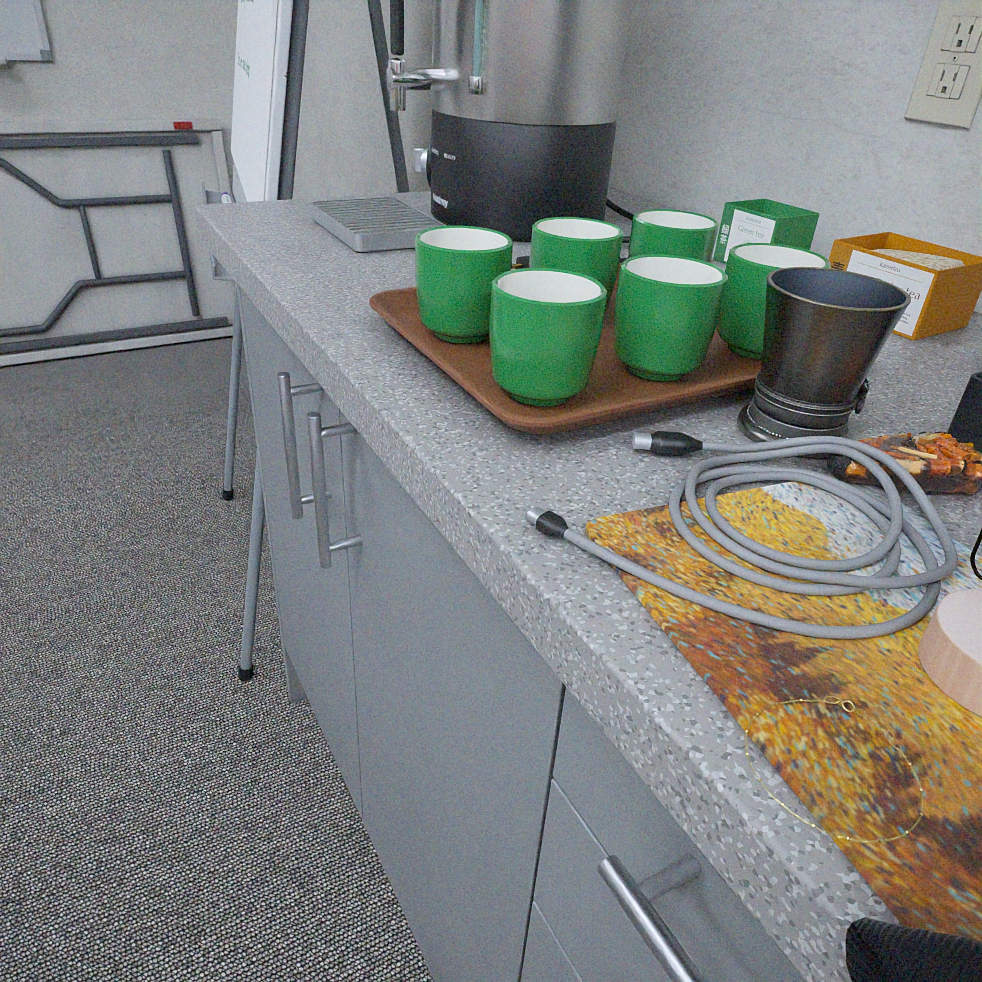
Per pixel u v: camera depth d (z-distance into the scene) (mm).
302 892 1146
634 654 326
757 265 559
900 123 790
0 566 1741
